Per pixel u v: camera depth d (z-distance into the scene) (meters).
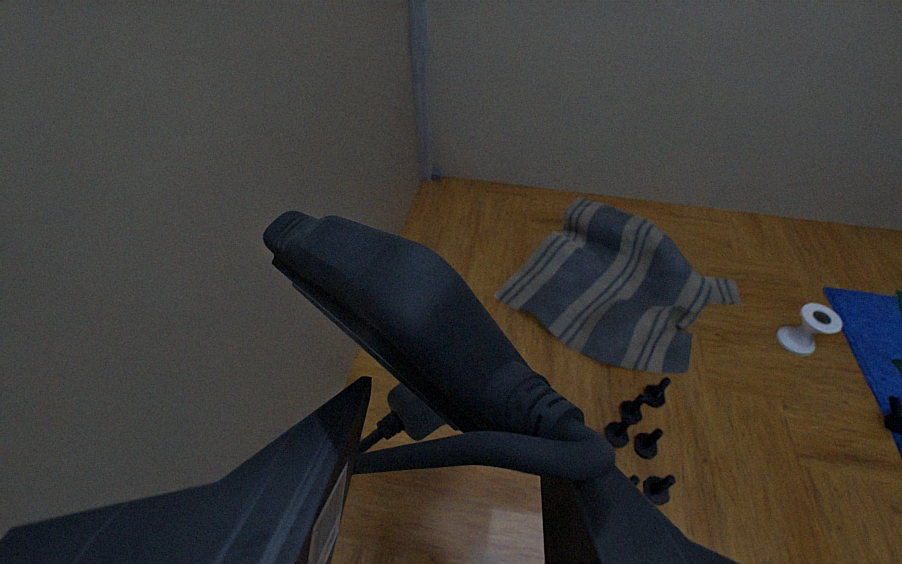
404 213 0.765
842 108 0.640
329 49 0.400
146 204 0.226
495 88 0.709
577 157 0.777
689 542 0.072
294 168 0.369
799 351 0.609
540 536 0.469
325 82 0.402
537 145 0.773
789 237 0.761
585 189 0.825
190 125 0.248
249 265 0.324
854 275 0.707
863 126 0.654
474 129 0.771
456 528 0.473
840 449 0.530
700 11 0.581
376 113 0.549
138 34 0.207
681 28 0.599
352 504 0.487
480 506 0.487
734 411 0.559
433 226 0.770
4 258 0.165
